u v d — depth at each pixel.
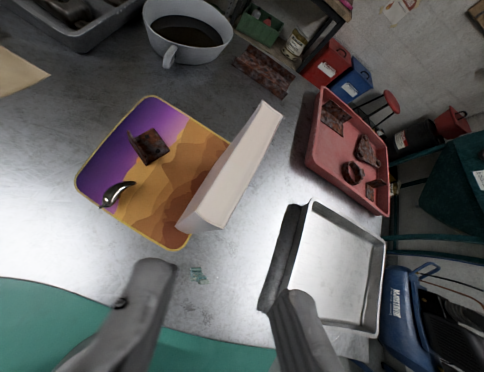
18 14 0.280
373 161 0.557
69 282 0.222
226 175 0.148
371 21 1.351
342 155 0.510
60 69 0.288
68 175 0.257
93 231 0.254
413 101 1.748
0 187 0.220
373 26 1.371
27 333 0.286
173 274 0.054
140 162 0.305
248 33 1.528
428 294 1.220
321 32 1.530
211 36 0.422
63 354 0.293
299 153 0.448
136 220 0.280
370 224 0.497
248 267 0.331
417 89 1.640
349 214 0.466
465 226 1.076
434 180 1.361
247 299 0.315
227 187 0.145
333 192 0.461
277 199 0.390
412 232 1.710
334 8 1.061
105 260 0.250
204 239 0.316
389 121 2.101
